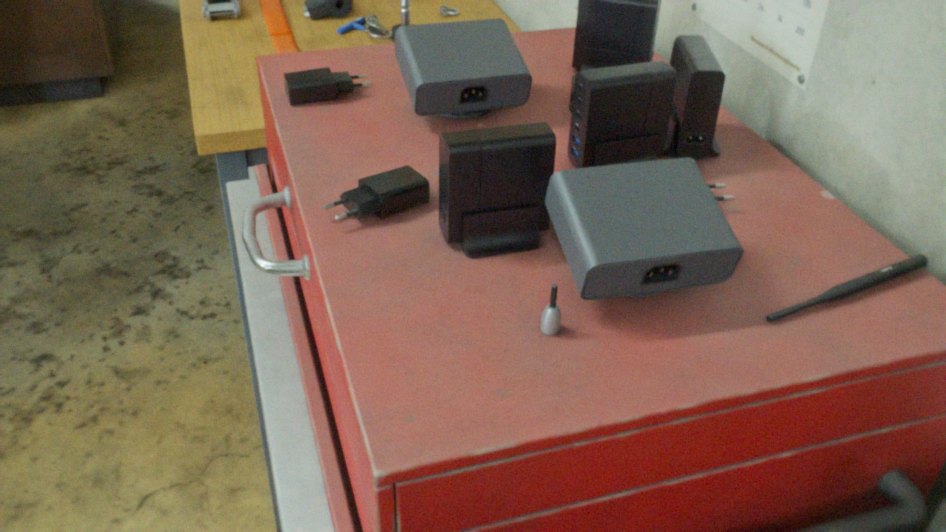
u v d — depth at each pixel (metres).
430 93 0.789
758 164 0.777
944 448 0.651
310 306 0.737
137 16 3.779
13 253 2.333
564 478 0.531
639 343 0.573
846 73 0.727
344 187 0.725
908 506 0.620
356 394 0.528
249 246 0.703
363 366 0.548
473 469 0.500
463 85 0.792
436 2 1.540
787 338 0.582
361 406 0.519
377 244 0.658
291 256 0.963
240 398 1.915
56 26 2.913
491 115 0.843
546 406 0.524
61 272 2.271
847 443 0.606
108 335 2.074
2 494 1.689
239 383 1.953
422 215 0.693
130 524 1.639
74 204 2.539
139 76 3.276
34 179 2.647
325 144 0.786
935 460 0.657
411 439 0.499
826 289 0.628
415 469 0.484
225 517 1.657
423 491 0.497
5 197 2.559
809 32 0.763
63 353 2.019
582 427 0.511
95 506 1.671
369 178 0.693
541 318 0.576
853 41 0.714
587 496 0.548
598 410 0.522
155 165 2.737
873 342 0.581
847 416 0.587
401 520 0.506
